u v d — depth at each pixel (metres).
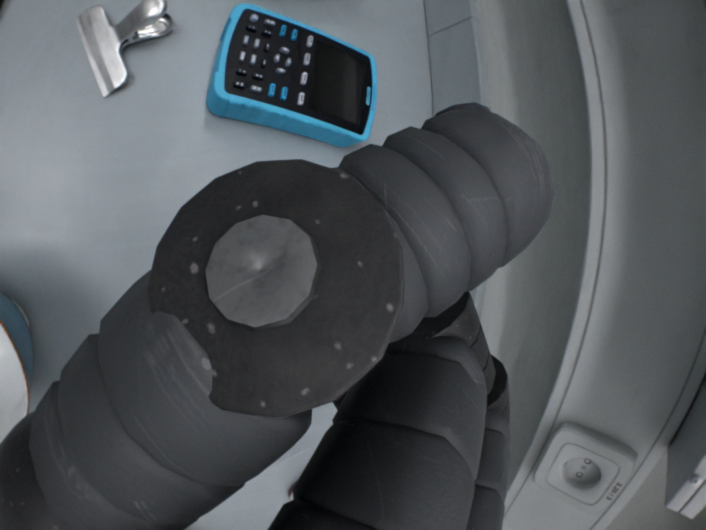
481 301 0.295
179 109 0.154
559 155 0.201
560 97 0.183
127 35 0.108
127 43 0.115
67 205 0.126
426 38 0.265
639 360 0.130
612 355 0.149
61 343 0.135
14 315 0.087
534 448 0.206
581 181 0.189
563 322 0.223
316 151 0.221
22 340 0.087
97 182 0.135
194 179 0.173
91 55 0.106
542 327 0.242
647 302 0.126
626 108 0.112
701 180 0.080
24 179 0.103
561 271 0.220
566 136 0.191
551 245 0.226
